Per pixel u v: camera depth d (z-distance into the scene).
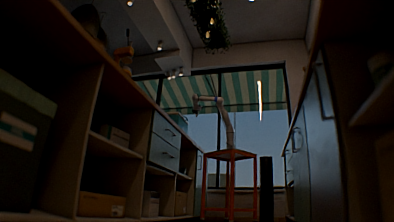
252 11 3.317
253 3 3.170
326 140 0.901
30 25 0.871
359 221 0.609
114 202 1.263
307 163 1.306
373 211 0.606
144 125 1.638
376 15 0.709
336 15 0.752
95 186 1.549
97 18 2.842
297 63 3.601
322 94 0.939
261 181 2.762
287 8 3.177
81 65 1.183
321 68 0.921
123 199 1.348
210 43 3.197
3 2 0.732
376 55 0.584
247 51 3.934
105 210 1.180
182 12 3.438
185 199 2.399
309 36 3.385
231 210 2.197
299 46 3.710
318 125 1.037
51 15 0.826
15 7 0.763
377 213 0.600
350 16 0.742
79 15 2.616
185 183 2.601
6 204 0.640
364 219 0.606
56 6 0.789
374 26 0.761
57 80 1.206
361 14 0.721
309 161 1.257
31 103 0.785
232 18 3.491
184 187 2.585
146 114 1.669
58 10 0.804
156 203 1.774
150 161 1.568
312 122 1.166
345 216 0.648
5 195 0.642
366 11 0.703
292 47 3.737
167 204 1.965
